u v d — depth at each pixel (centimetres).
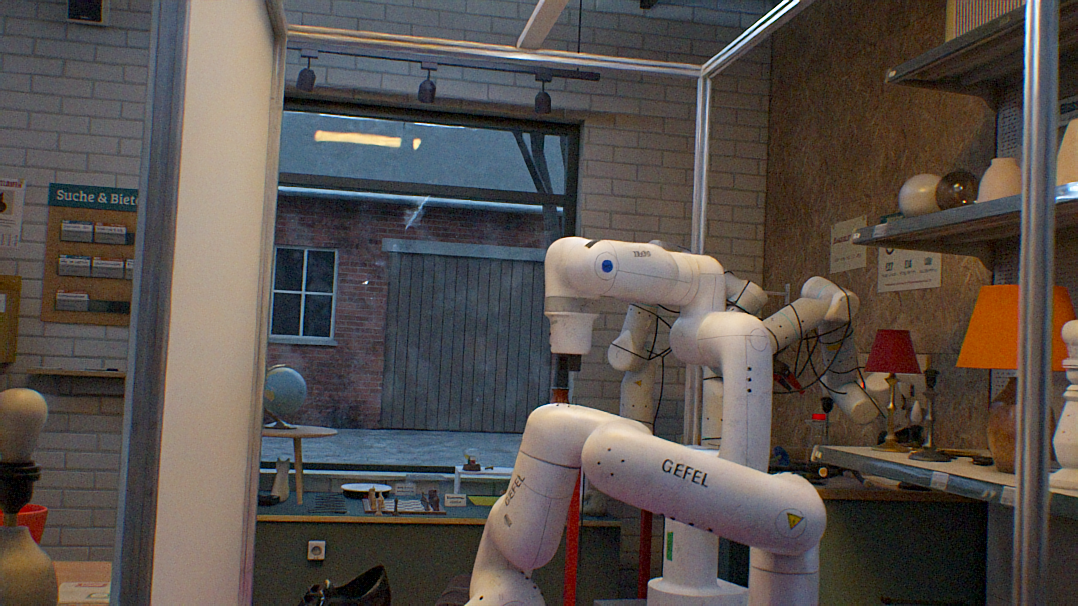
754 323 144.5
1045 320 89.8
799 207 474.2
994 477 234.8
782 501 108.9
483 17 487.6
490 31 488.0
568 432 123.8
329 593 144.5
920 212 293.7
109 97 452.7
